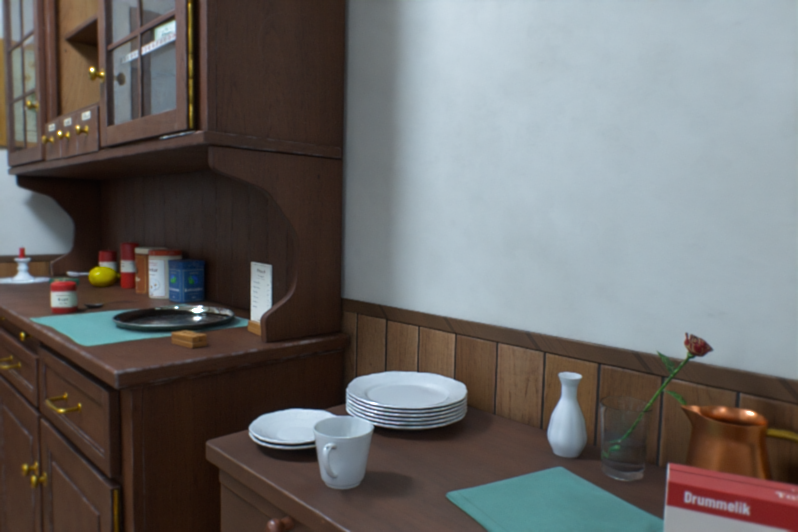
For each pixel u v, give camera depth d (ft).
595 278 3.012
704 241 2.629
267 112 3.890
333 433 2.623
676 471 1.713
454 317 3.708
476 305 3.577
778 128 2.406
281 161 3.995
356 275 4.382
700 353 2.417
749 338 2.517
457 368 3.684
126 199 7.444
